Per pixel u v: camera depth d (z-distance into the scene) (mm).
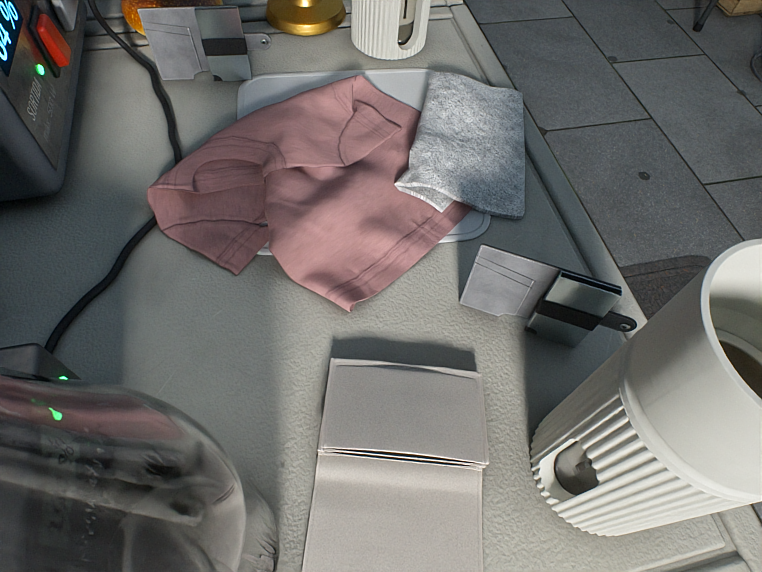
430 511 289
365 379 315
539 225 407
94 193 405
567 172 1474
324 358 338
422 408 300
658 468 196
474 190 407
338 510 286
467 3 1937
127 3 503
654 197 1437
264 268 374
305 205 380
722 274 190
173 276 367
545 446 287
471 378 323
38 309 348
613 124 1598
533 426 320
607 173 1480
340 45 525
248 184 411
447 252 389
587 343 353
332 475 296
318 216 371
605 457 223
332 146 430
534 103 1634
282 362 335
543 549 282
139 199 403
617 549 284
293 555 275
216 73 478
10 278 360
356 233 380
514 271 316
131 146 434
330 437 288
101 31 525
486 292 342
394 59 516
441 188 395
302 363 335
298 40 527
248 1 562
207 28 440
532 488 300
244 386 325
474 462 287
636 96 1681
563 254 393
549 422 289
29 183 369
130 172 418
